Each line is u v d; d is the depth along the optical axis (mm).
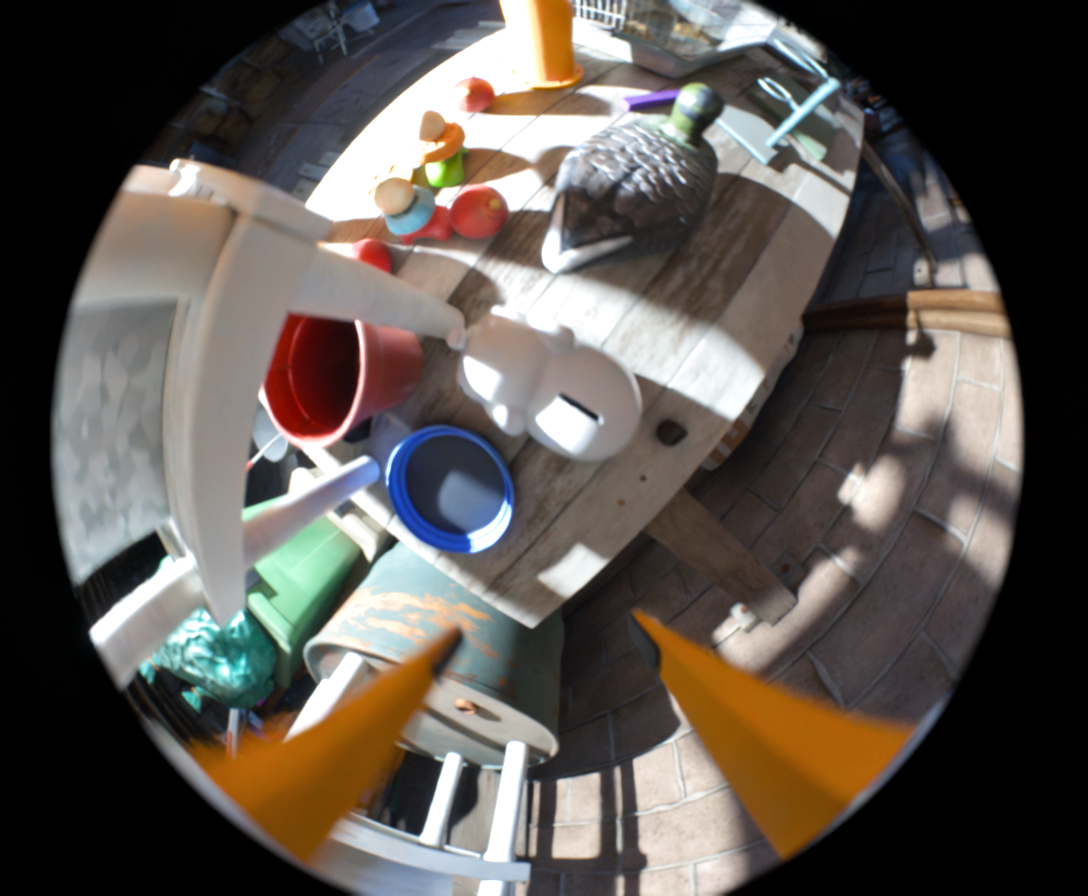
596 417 345
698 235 300
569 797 457
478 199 252
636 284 327
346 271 131
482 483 399
